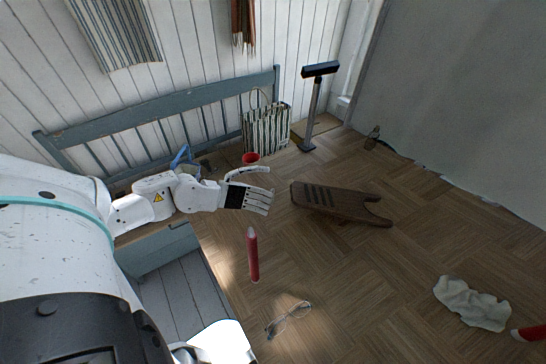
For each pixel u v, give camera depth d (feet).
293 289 1.849
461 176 2.390
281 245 2.125
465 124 2.202
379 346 1.554
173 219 3.753
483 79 1.997
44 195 0.430
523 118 1.881
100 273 0.393
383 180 2.581
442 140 2.427
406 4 2.241
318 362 1.518
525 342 1.536
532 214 2.072
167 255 4.404
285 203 2.459
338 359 1.521
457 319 1.635
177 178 1.691
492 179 2.200
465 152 2.327
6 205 0.374
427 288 1.781
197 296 4.382
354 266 1.939
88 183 0.756
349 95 5.163
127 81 3.325
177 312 4.211
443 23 2.097
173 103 3.707
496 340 1.549
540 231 2.044
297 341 1.605
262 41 3.893
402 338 1.577
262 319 1.716
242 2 3.186
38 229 0.365
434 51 2.222
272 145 4.555
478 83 2.032
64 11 2.626
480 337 1.562
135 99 3.534
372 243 2.069
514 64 1.821
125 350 0.313
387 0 2.269
